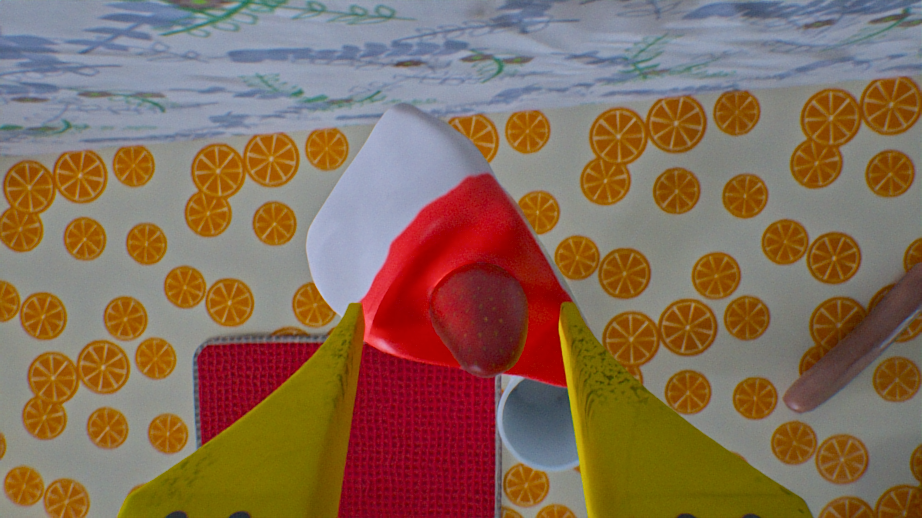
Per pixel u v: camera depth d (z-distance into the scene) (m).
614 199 0.484
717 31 0.285
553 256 0.489
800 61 0.375
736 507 0.111
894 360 0.481
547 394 0.494
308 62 0.281
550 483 0.502
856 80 0.468
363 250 0.188
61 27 0.208
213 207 0.502
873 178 0.472
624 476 0.117
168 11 0.201
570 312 0.165
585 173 0.483
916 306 0.454
